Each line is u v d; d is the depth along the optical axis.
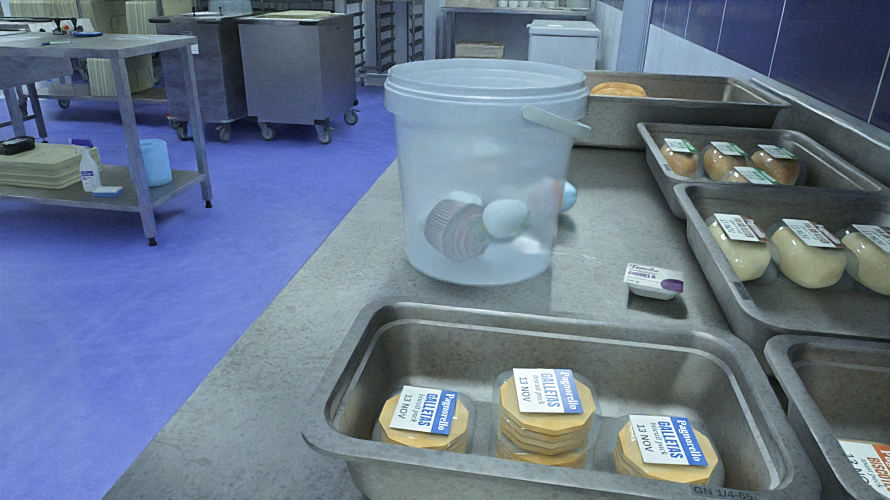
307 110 4.321
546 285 0.596
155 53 7.049
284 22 4.087
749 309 0.431
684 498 0.272
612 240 0.702
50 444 1.592
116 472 1.509
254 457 0.376
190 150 4.272
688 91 1.282
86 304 2.273
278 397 0.431
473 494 0.316
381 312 0.422
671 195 0.771
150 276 2.494
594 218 0.765
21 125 3.243
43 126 4.350
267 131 4.497
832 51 0.985
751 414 0.343
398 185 0.871
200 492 0.349
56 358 1.950
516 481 0.283
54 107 5.573
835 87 0.966
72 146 3.120
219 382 0.445
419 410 0.377
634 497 0.275
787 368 0.365
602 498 0.300
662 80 1.284
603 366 0.417
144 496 0.345
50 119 5.115
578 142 1.084
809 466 0.290
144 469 0.365
